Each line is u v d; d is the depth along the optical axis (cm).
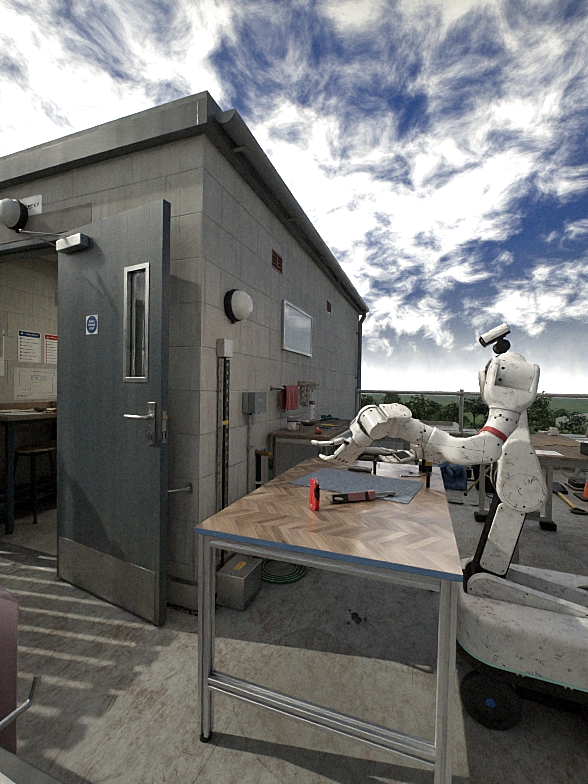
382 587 205.0
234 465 214.0
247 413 228.7
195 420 180.6
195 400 180.5
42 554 235.9
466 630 124.5
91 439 190.9
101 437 186.8
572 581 143.7
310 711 101.6
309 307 348.4
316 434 249.7
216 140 182.4
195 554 181.4
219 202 192.5
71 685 134.3
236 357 213.7
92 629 165.6
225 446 200.6
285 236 284.7
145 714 123.1
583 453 196.5
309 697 131.2
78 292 195.8
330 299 426.2
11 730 78.2
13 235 227.0
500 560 134.0
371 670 144.3
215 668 144.1
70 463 200.4
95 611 178.8
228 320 204.1
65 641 157.4
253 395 218.6
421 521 120.5
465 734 117.6
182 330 182.8
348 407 544.5
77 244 187.9
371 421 117.3
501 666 116.3
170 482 186.3
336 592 199.4
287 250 289.5
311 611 182.1
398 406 122.0
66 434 202.1
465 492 383.6
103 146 192.4
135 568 174.5
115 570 181.9
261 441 249.7
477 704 120.8
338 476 178.1
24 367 340.0
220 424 193.1
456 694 133.2
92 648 153.6
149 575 169.7
